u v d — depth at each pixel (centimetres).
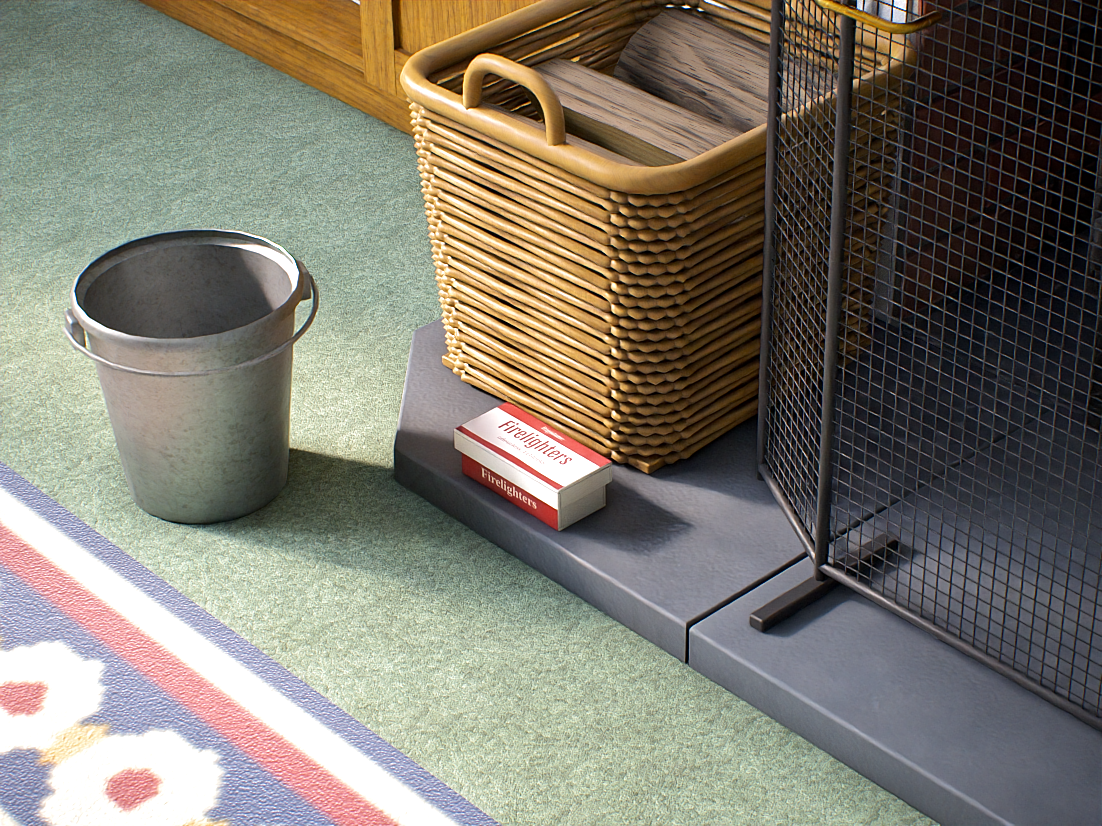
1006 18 227.6
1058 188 245.2
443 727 194.1
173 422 210.2
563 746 191.9
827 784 187.8
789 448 218.7
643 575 203.4
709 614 199.5
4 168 274.9
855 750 187.7
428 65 216.4
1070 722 187.1
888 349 232.2
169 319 222.9
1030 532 207.6
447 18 260.4
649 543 207.1
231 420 211.3
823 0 169.9
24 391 236.1
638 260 203.3
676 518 210.1
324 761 190.1
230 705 195.9
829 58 229.3
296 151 277.1
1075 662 193.1
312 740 192.2
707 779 188.5
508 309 217.5
